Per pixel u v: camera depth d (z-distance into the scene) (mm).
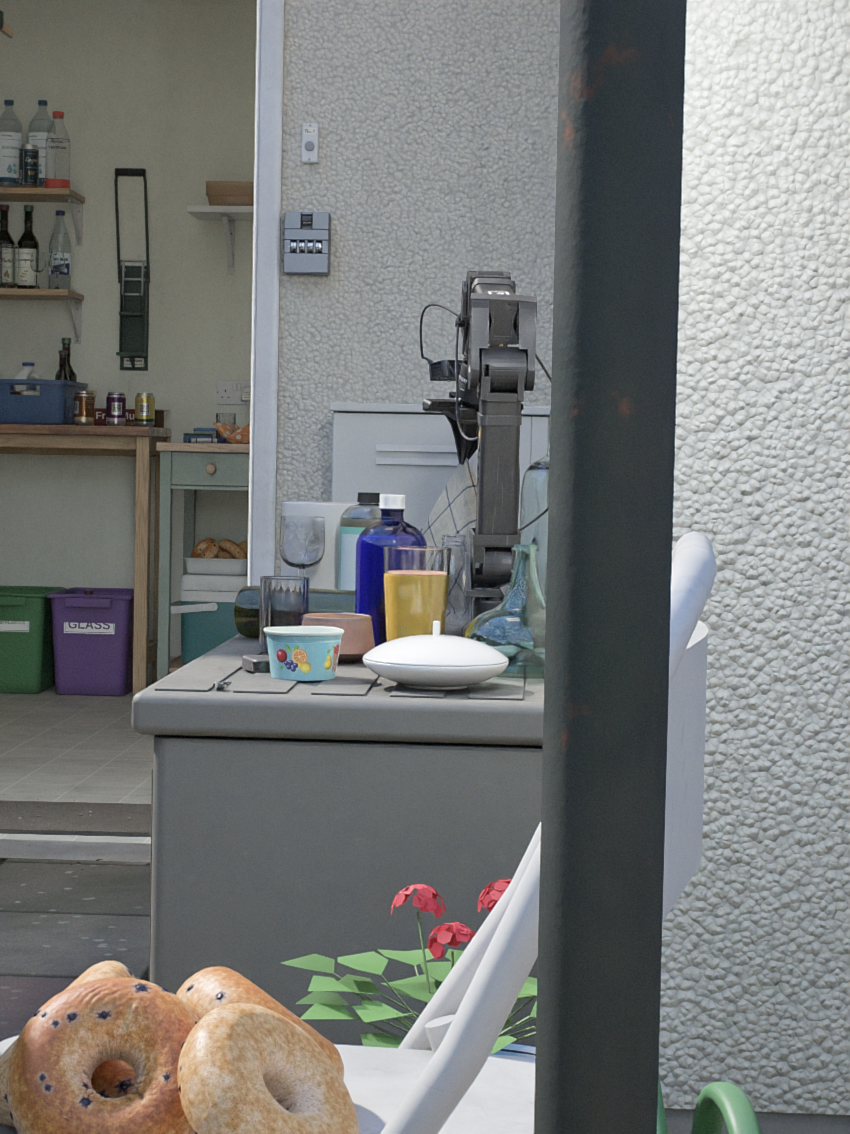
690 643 1071
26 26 7526
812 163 2181
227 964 2409
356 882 2396
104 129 7528
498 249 4270
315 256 4243
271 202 4276
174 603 7349
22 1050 1111
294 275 4296
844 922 2217
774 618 2206
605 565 405
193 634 7124
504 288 2967
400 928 2396
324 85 4274
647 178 402
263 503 4310
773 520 2201
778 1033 2227
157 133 7518
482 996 980
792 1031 2226
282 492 4319
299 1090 1109
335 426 4075
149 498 7184
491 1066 1332
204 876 2406
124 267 7503
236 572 7137
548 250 4264
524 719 2366
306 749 2392
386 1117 1225
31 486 7605
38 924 3762
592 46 402
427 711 2372
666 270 406
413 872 2392
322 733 2381
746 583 2206
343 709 2377
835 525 2198
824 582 2201
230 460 7002
